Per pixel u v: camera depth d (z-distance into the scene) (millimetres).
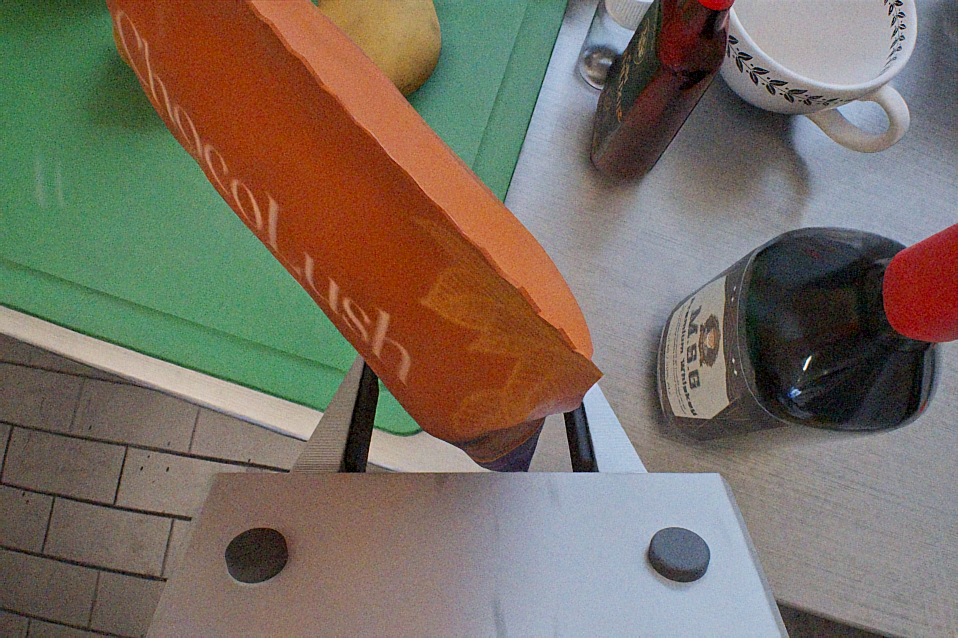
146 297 415
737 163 481
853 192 485
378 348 77
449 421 77
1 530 1222
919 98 505
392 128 72
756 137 486
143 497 1256
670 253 464
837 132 458
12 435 1256
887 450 451
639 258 462
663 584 76
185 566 77
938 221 487
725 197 475
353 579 76
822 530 438
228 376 410
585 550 80
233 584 75
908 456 452
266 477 88
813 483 443
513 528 82
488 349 63
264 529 79
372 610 73
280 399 425
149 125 435
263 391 412
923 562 439
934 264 244
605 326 451
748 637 71
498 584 76
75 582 1218
